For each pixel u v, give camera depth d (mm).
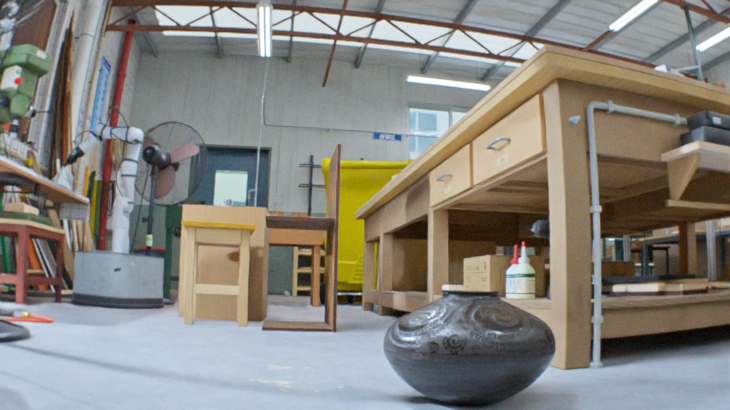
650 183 1517
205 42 6819
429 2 5839
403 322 756
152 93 6908
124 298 2408
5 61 2108
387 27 6540
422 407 730
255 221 2323
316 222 1978
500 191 1654
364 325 2254
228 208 2311
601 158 1212
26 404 529
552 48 1051
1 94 2155
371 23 5929
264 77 7302
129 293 2438
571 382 884
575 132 1102
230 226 1962
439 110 7967
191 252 1918
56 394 606
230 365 1037
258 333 1737
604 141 1122
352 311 3387
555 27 6255
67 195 2689
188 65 7077
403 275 3178
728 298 1156
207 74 7123
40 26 3806
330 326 1966
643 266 4514
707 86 1155
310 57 7445
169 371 904
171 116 6929
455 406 735
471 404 723
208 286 1930
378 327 2162
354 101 7546
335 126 7431
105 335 1321
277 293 6931
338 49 7179
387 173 4489
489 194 1809
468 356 660
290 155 7231
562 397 764
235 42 6871
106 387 702
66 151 4132
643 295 1364
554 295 1090
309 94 7413
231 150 7219
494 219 3206
